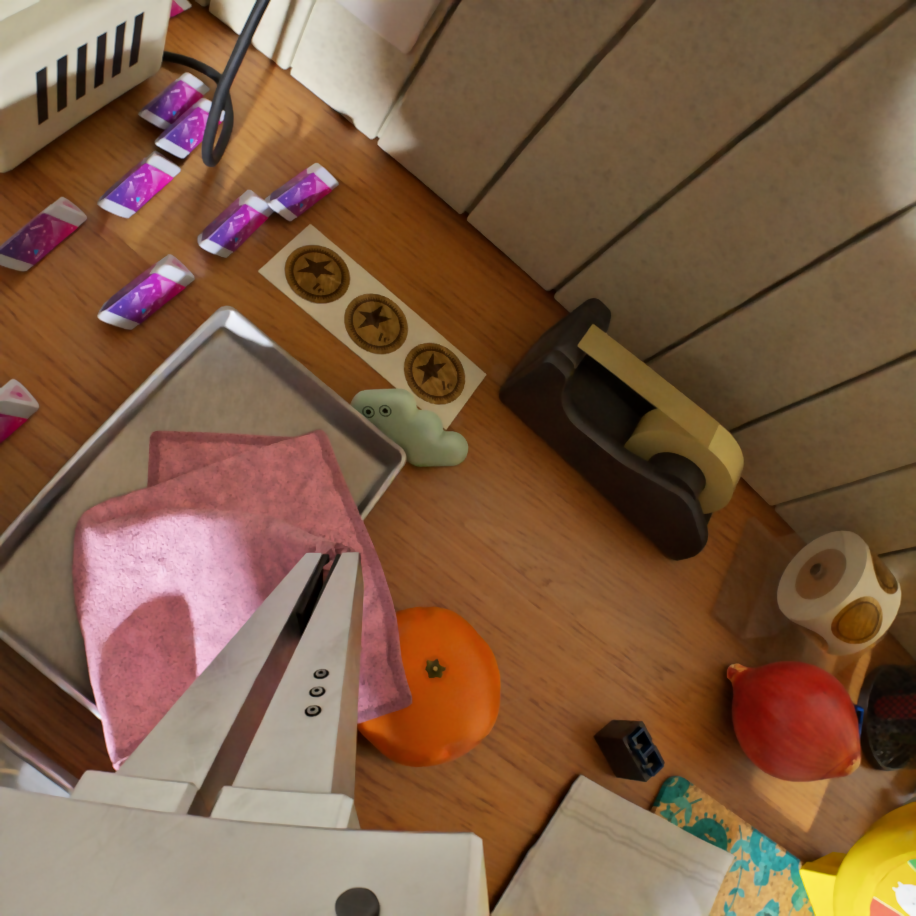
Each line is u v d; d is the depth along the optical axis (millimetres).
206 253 339
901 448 366
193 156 351
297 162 378
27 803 100
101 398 297
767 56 253
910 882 308
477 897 87
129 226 324
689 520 374
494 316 407
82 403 293
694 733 387
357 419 324
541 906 312
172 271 315
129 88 332
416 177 413
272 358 323
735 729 382
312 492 311
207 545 260
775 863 382
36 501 251
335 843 95
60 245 306
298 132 385
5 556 255
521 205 387
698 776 380
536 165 361
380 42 345
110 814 99
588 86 309
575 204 367
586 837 334
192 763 131
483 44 318
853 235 293
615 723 359
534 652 357
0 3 228
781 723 350
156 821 99
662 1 258
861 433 376
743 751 381
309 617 195
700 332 392
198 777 127
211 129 305
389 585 334
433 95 357
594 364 396
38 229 290
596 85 306
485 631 349
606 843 336
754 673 388
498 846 318
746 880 369
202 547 262
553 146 346
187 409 310
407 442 343
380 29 331
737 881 366
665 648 395
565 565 380
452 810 314
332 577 203
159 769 129
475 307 403
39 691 252
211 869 90
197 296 331
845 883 340
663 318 396
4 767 234
